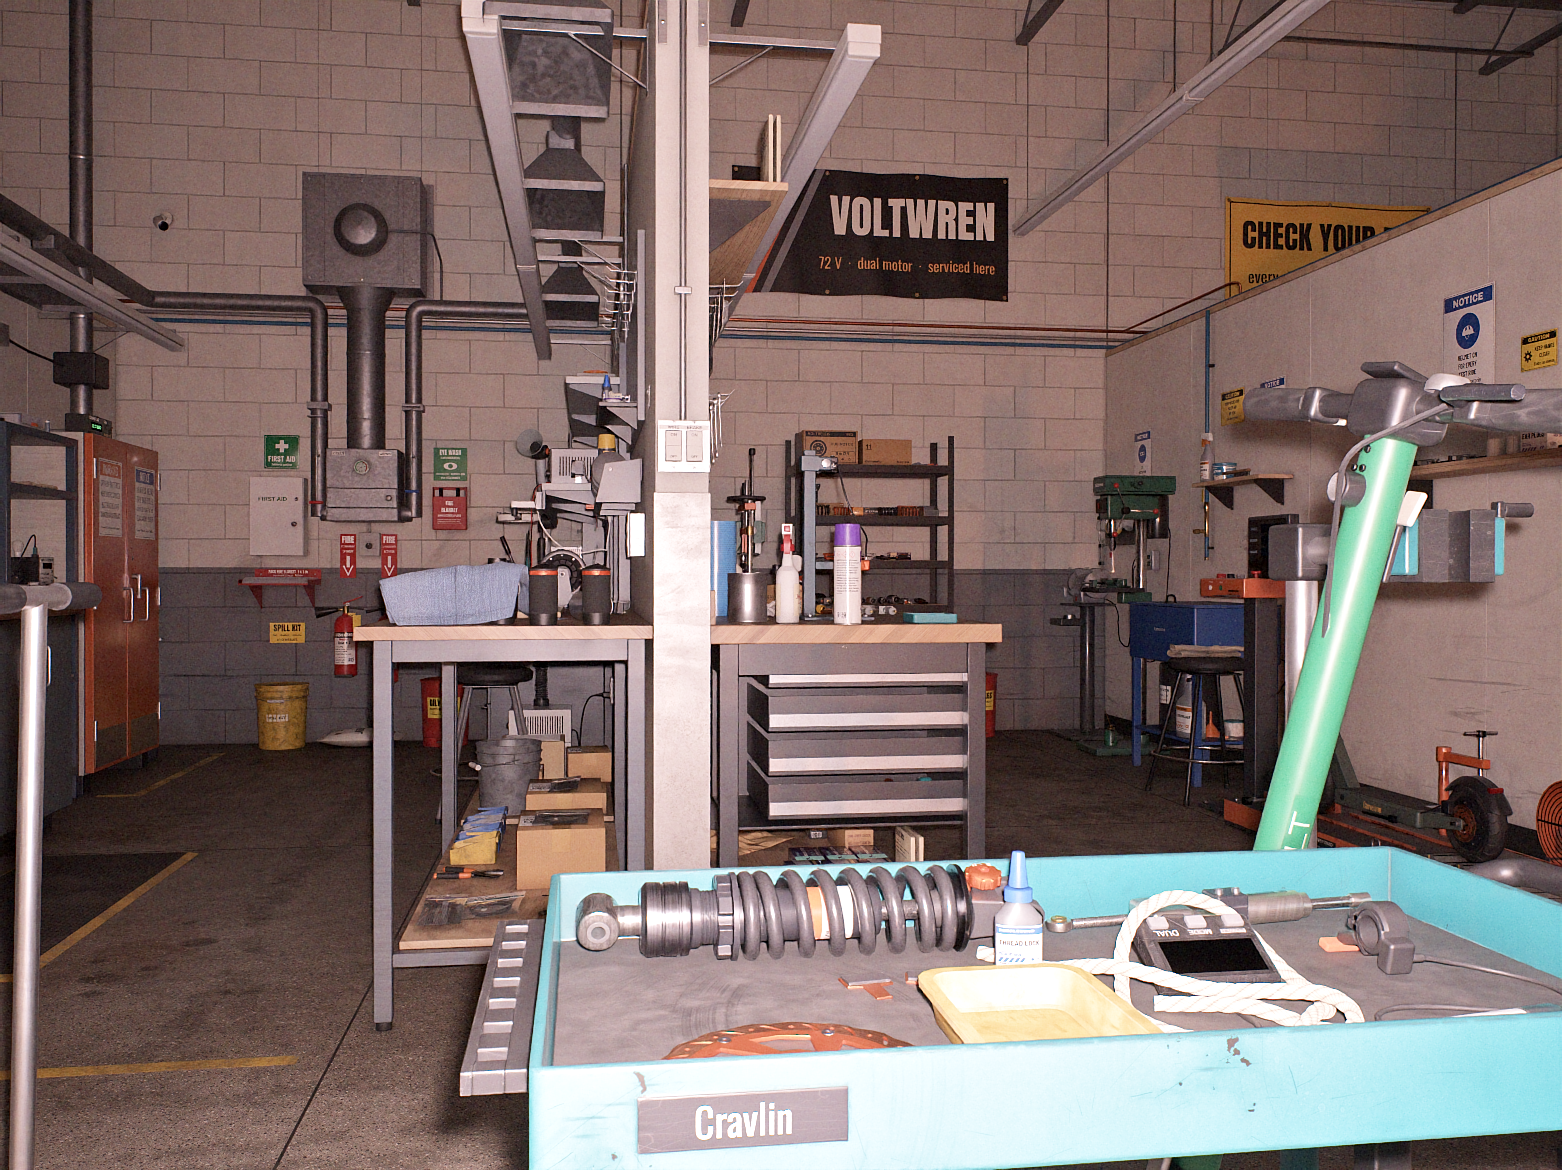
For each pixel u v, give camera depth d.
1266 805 1.122
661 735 2.917
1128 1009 0.749
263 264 7.737
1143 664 7.410
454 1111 2.459
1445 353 5.152
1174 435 7.535
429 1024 2.932
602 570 2.990
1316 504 6.070
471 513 7.928
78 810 5.561
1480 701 4.957
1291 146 8.715
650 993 0.863
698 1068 0.609
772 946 0.921
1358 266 5.740
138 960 3.413
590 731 6.229
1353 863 1.086
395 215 7.559
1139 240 8.559
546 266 7.985
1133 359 8.100
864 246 8.268
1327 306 5.980
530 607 2.960
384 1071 2.655
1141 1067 0.642
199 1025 2.923
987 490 8.416
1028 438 8.455
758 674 3.032
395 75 7.843
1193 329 7.300
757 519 5.644
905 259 8.317
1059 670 8.497
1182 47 8.594
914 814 3.144
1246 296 6.702
